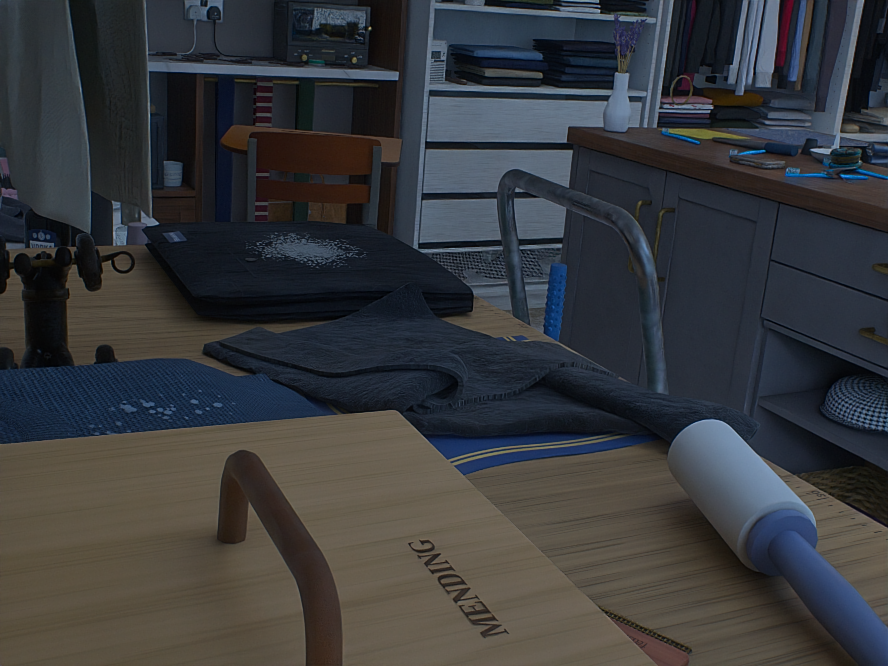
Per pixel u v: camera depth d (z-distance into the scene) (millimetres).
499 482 759
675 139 2732
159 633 323
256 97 4030
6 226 1891
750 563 661
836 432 2177
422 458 455
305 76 3942
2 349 809
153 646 317
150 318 1049
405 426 486
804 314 2184
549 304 1280
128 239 1519
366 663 316
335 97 4457
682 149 2557
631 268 2610
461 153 4177
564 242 2912
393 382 843
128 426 677
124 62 533
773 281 2252
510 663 322
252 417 709
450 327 1080
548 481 767
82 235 823
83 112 495
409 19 4088
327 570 294
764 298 2278
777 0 4606
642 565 664
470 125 4159
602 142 2709
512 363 929
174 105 4075
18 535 371
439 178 4167
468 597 354
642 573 654
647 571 657
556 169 4386
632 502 745
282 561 367
